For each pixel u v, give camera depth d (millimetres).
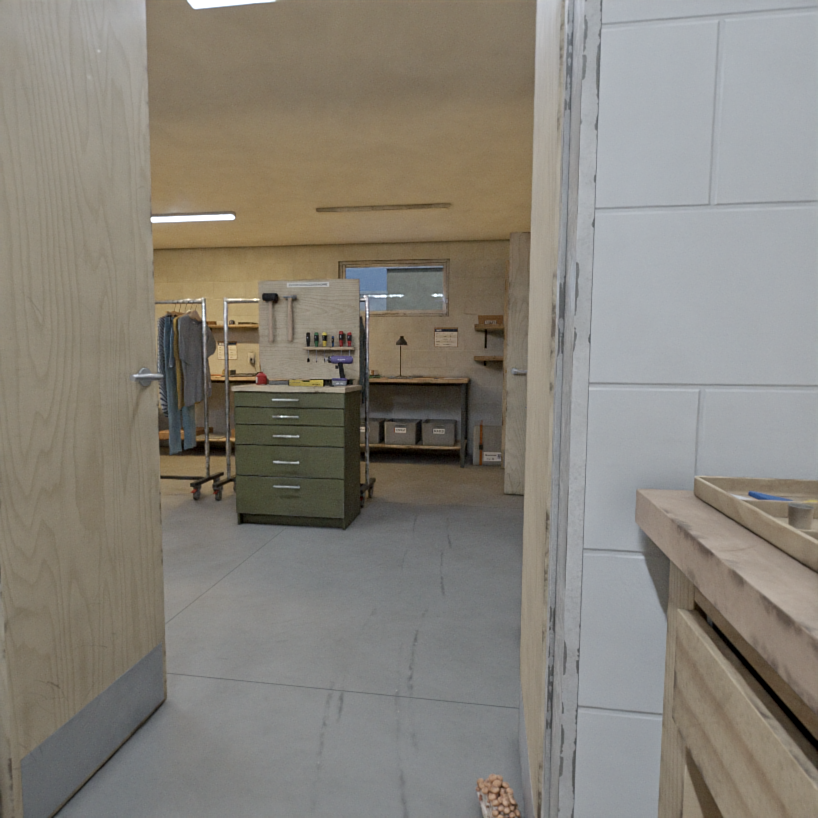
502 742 1454
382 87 2658
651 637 641
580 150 608
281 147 3402
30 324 1113
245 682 1719
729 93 581
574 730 664
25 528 1111
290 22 2159
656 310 610
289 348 3651
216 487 3947
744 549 400
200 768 1352
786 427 600
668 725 566
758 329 596
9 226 1061
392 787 1296
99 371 1313
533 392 1187
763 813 339
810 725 321
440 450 6126
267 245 6202
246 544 3037
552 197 888
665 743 574
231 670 1786
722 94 582
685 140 591
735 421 607
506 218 4995
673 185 597
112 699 1381
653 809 657
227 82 2622
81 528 1265
